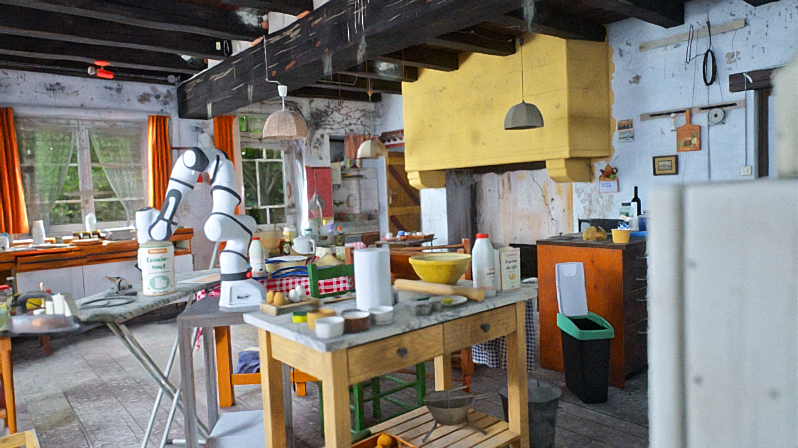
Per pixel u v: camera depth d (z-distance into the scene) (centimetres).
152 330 517.1
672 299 78.6
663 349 79.9
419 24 311.3
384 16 319.7
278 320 185.9
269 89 478.6
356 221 791.7
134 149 617.7
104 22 434.5
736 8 431.8
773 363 69.1
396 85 722.0
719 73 444.4
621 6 406.1
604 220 393.3
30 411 325.8
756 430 71.1
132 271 546.8
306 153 735.2
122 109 583.0
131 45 454.0
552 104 512.5
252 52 464.3
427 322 180.8
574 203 557.3
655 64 484.0
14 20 395.7
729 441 73.8
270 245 419.2
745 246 70.6
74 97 556.8
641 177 501.1
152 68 533.1
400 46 358.6
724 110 443.3
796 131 71.2
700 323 75.6
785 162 72.4
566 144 503.9
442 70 604.9
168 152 609.1
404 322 175.3
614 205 523.4
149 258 221.6
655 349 81.0
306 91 712.7
